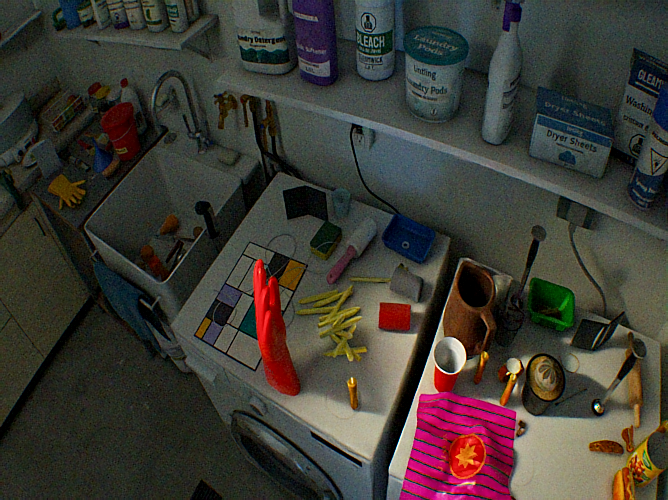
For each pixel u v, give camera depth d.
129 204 1.728
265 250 1.278
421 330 1.106
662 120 0.568
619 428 0.840
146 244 1.867
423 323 1.111
